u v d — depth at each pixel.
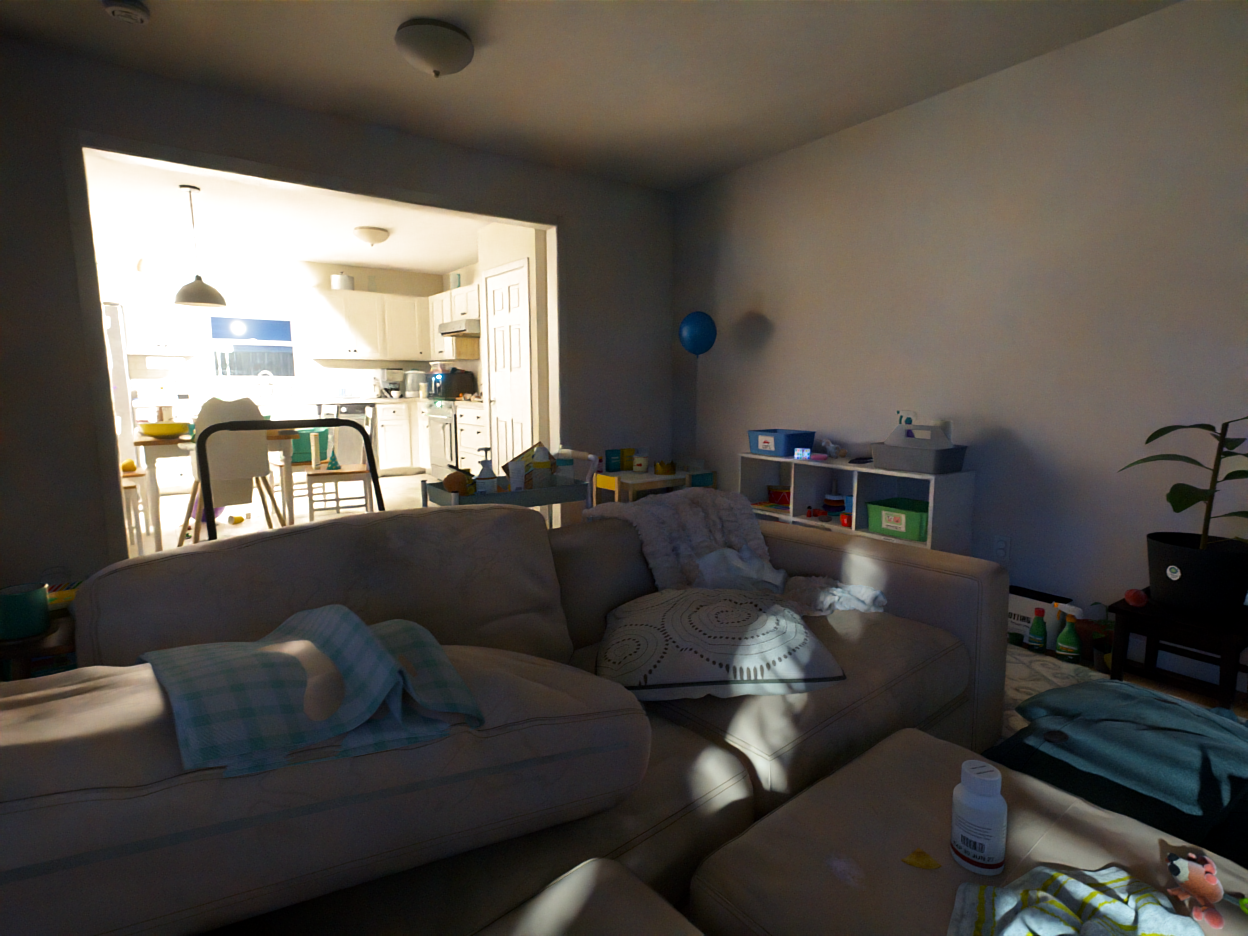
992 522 3.065
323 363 7.607
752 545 2.193
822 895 0.887
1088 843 0.986
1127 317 2.601
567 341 4.279
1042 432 2.868
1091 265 2.683
